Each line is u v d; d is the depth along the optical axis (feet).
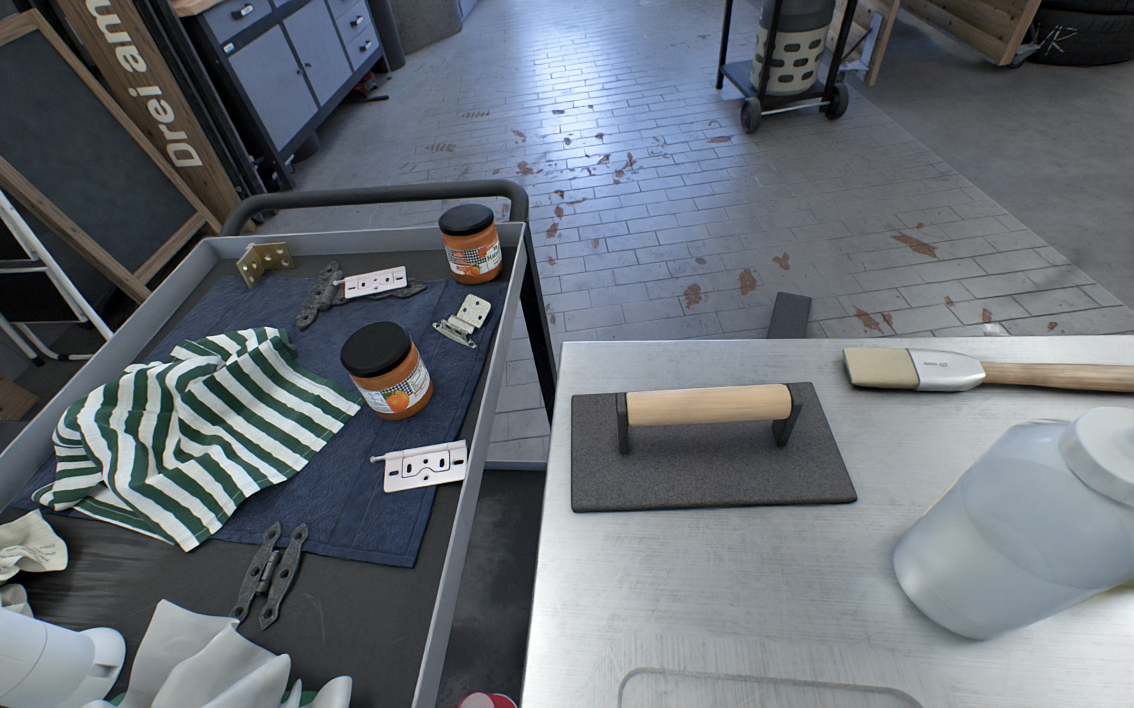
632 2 13.708
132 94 6.593
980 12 8.622
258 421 1.695
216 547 1.428
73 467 1.585
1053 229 5.836
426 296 2.030
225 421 1.709
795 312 5.111
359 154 9.256
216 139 7.066
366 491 1.480
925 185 6.678
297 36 8.429
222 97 7.246
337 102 9.567
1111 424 0.700
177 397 1.723
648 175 7.619
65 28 6.350
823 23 7.213
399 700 1.130
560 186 7.687
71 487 1.536
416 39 12.907
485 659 2.963
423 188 2.376
